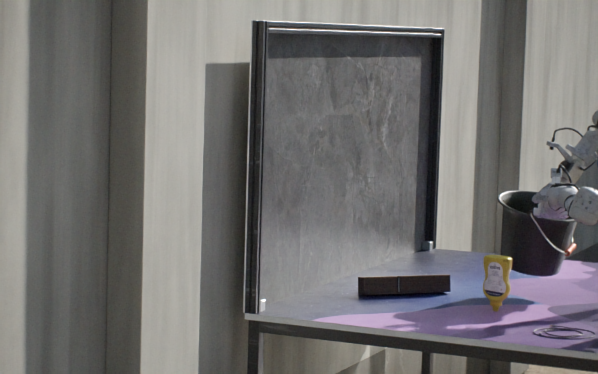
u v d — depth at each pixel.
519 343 4.648
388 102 6.108
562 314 5.159
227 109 4.953
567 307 5.297
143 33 4.214
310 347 5.725
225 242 5.007
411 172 6.418
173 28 4.348
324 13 5.629
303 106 5.336
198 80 4.510
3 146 3.823
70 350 4.177
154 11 4.242
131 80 4.242
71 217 4.135
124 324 4.314
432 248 6.623
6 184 3.846
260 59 4.915
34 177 3.959
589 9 9.415
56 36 4.008
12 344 3.919
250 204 4.972
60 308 4.116
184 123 4.448
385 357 6.484
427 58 6.505
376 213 6.070
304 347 5.673
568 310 5.239
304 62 5.318
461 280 5.812
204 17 4.517
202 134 4.557
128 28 4.232
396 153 6.234
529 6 7.745
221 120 4.919
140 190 4.258
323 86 5.488
